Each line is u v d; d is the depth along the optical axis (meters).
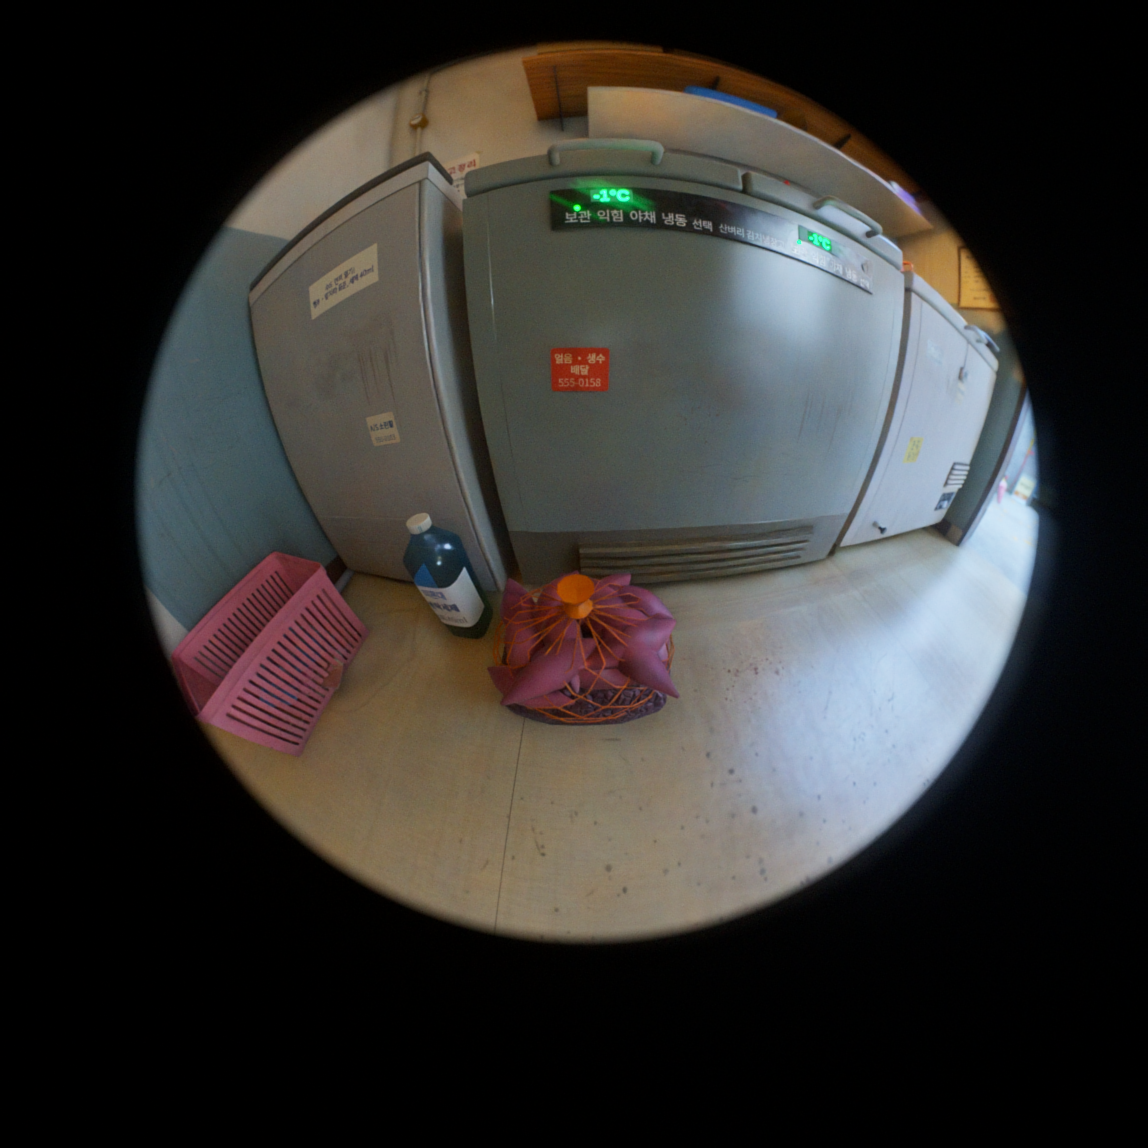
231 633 0.168
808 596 0.461
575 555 0.509
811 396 0.322
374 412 0.330
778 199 0.162
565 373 0.335
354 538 0.488
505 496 0.442
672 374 0.330
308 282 0.192
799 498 0.427
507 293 0.276
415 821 0.124
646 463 0.403
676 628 0.462
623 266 0.256
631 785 0.210
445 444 0.362
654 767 0.231
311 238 0.148
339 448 0.363
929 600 0.291
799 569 0.546
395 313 0.254
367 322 0.254
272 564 0.323
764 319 0.272
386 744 0.220
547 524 0.471
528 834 0.143
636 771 0.229
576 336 0.309
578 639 0.293
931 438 0.310
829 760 0.151
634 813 0.171
